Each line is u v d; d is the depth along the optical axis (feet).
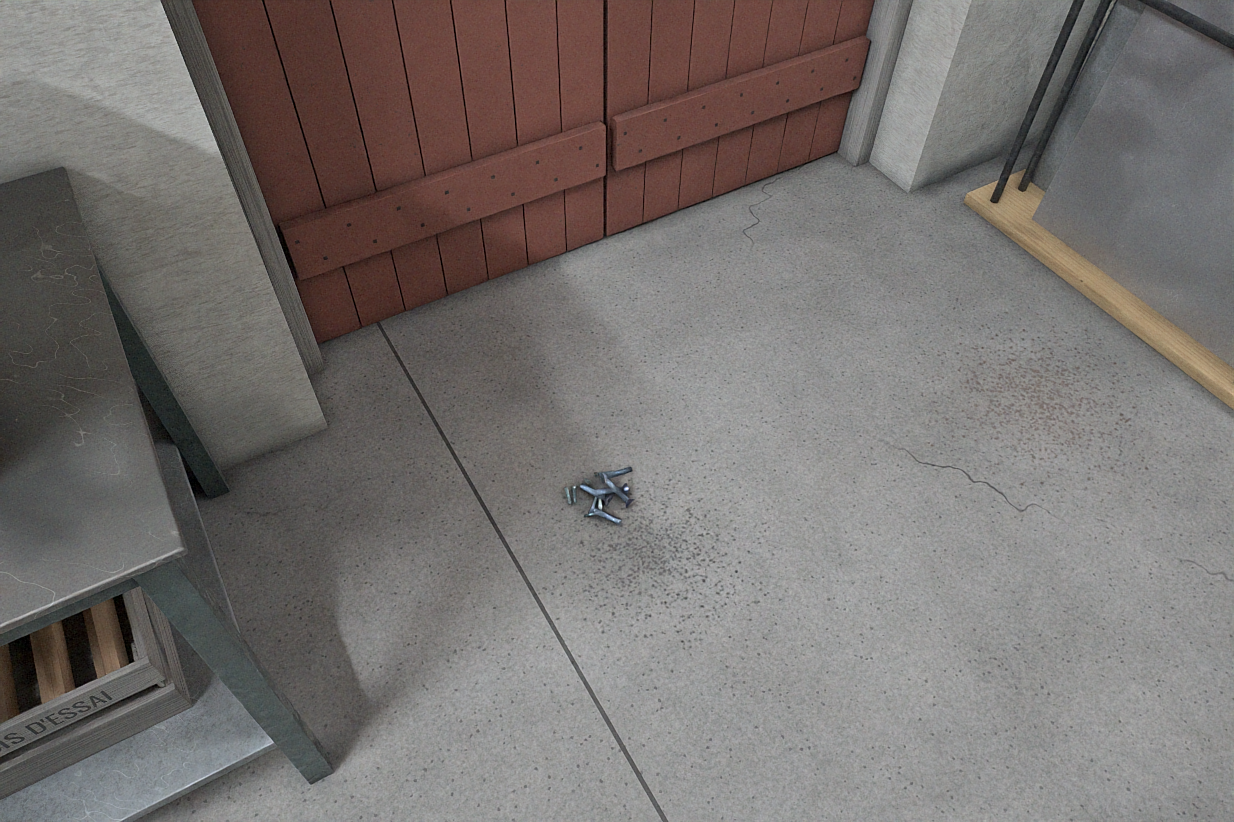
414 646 5.100
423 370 6.425
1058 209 7.161
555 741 4.768
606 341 6.621
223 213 4.601
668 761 4.707
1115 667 5.055
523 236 6.829
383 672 5.002
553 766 4.686
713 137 7.018
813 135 7.767
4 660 4.263
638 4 5.913
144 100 4.023
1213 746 4.780
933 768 4.696
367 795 4.588
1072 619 5.239
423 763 4.691
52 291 3.523
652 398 6.277
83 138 4.002
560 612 5.241
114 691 3.877
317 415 5.955
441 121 5.762
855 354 6.558
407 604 5.265
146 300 4.720
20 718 3.707
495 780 4.639
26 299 3.494
